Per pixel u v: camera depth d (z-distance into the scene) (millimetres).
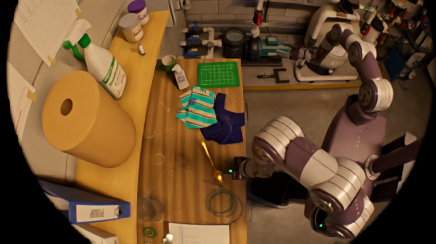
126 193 375
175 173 813
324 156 286
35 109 277
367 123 489
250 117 1917
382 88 412
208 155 857
